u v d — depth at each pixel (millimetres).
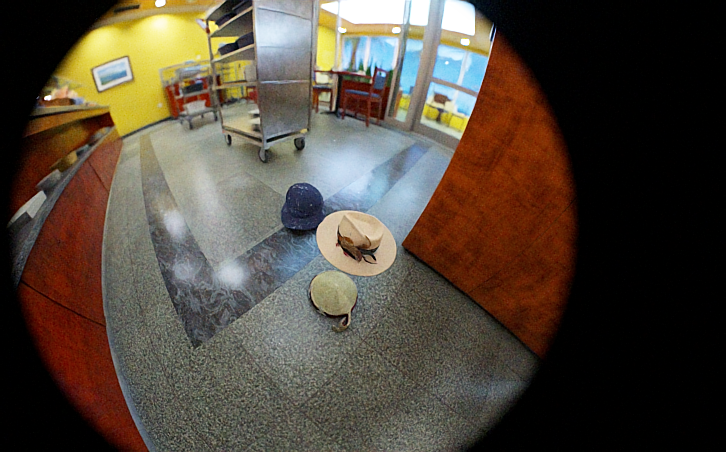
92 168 846
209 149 1573
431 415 271
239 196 1007
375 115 2725
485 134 280
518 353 294
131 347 412
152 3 1190
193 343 468
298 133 1271
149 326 482
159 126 3021
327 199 984
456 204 448
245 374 417
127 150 2046
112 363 325
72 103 600
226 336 497
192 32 2343
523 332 303
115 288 564
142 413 263
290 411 343
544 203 199
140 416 253
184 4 1653
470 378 314
